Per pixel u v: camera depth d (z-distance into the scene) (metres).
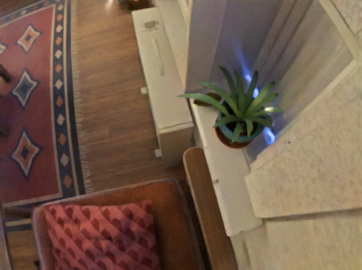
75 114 1.313
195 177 0.671
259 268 0.547
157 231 0.765
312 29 0.294
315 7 0.270
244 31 0.392
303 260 0.320
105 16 1.526
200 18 0.328
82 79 1.380
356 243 0.198
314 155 0.234
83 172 1.226
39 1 1.587
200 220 0.640
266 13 0.355
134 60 1.421
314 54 0.308
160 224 0.772
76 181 1.206
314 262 0.288
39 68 1.397
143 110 1.330
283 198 0.325
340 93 0.197
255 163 0.459
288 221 0.359
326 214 0.253
